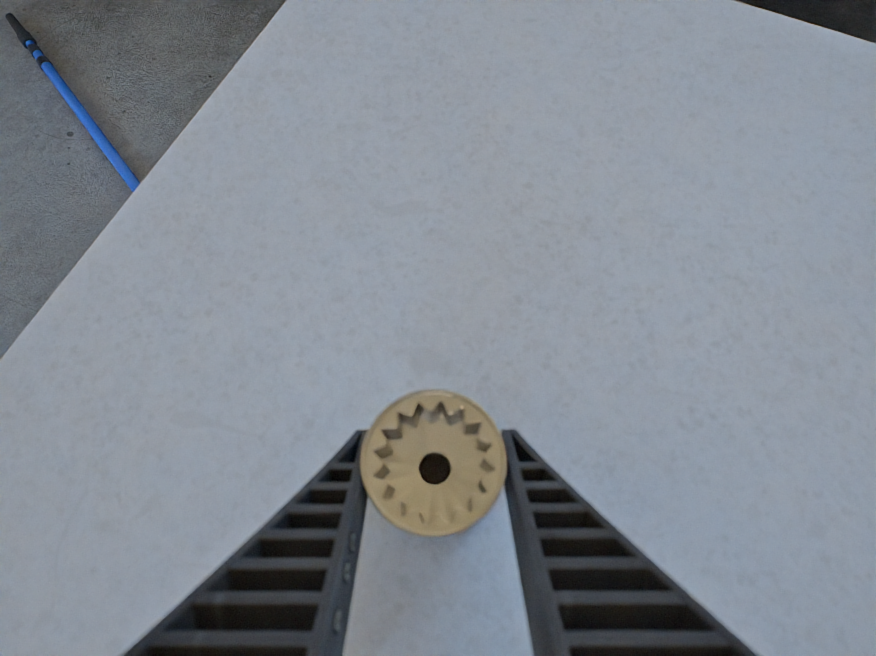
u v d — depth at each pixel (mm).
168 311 191
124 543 165
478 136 213
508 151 210
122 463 174
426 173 207
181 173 212
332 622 91
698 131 210
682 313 184
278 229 201
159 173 212
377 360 183
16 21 1386
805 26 226
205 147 215
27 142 1284
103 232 204
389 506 127
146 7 1422
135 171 1244
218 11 1408
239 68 229
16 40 1398
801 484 164
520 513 115
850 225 194
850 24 1318
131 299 194
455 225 199
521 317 186
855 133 207
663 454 169
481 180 206
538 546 105
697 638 85
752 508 162
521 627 154
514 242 196
